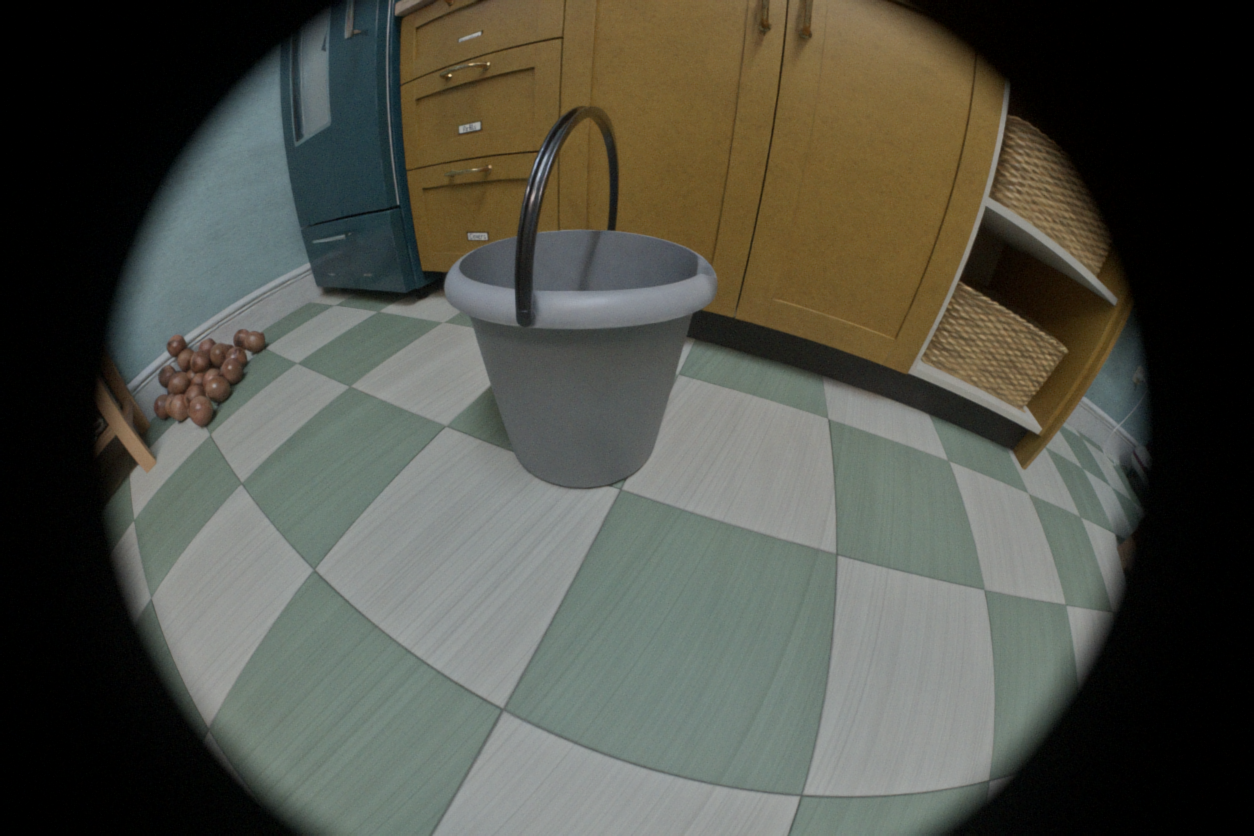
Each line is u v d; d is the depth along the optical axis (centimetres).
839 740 22.1
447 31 35.2
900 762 18.4
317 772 14.7
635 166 51.3
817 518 43.2
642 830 17.0
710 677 28.6
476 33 35.6
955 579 34.4
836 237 47.1
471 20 33.2
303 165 60.0
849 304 53.6
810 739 22.7
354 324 80.8
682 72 36.6
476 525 40.0
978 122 21.0
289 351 70.6
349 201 66.0
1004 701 19.0
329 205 68.6
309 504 38.5
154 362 43.7
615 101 43.4
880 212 40.8
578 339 27.6
